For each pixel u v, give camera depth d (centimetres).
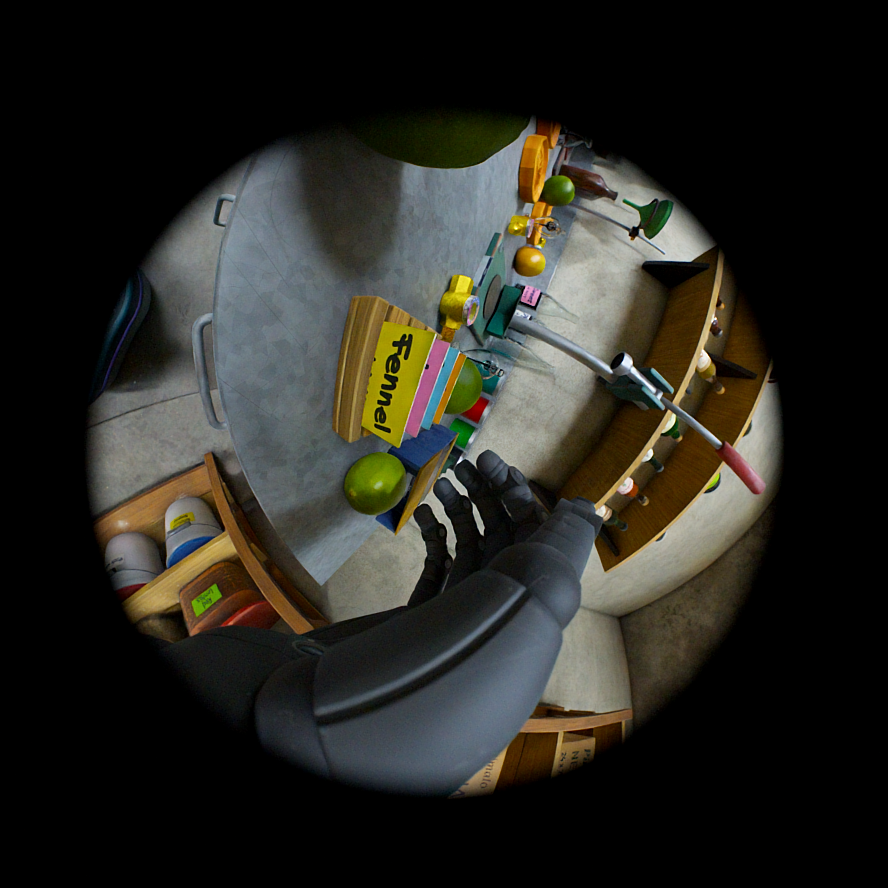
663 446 29.8
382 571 69.7
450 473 72.5
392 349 7.8
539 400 47.6
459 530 9.3
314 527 13.5
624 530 34.6
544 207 10.4
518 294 20.7
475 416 46.0
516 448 56.7
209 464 34.3
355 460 15.4
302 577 51.0
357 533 25.0
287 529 10.0
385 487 12.9
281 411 6.6
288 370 6.0
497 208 7.7
